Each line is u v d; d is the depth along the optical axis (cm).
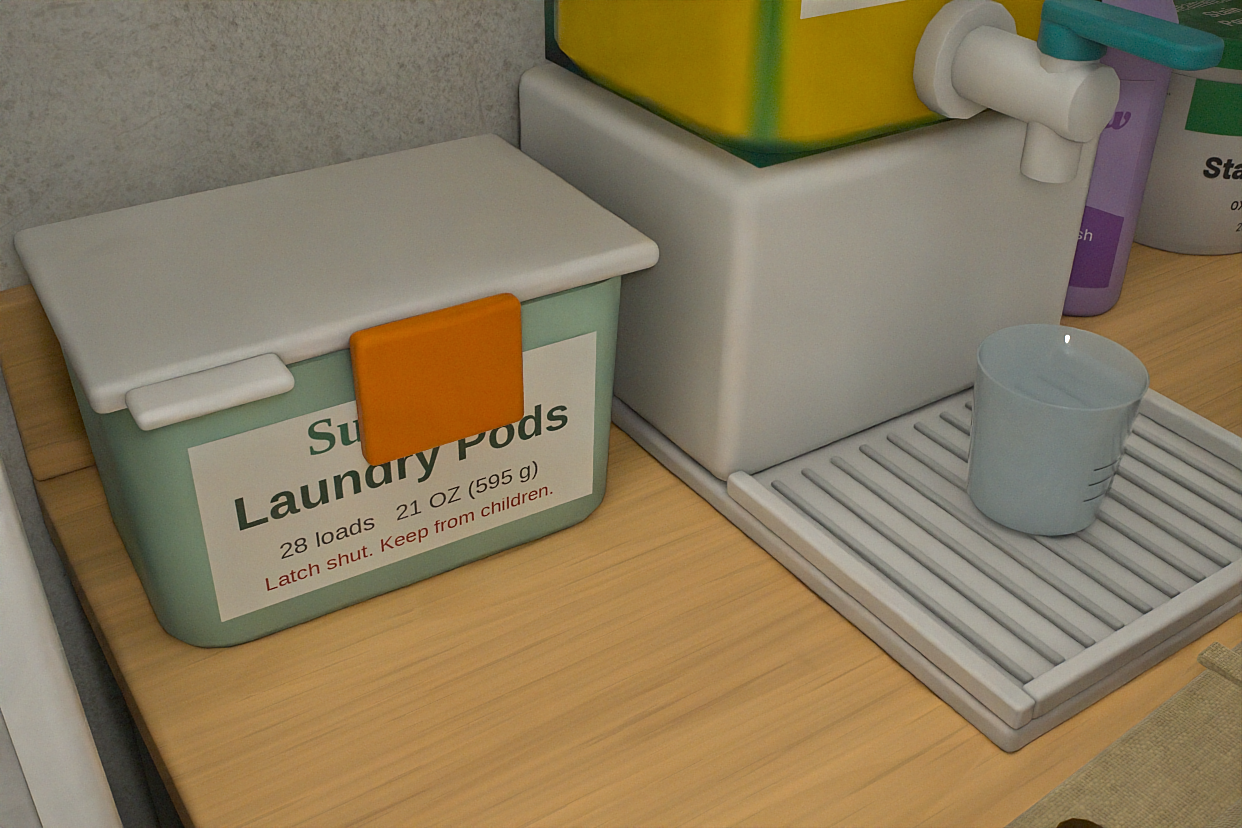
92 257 42.0
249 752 39.3
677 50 44.3
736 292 44.7
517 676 42.3
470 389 40.5
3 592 29.1
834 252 46.1
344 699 41.3
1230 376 59.0
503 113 56.9
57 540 49.6
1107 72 40.6
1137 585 44.6
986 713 39.7
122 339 37.4
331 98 52.1
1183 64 37.0
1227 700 36.5
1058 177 42.5
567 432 45.8
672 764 39.2
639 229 48.5
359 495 42.2
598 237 43.6
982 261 51.2
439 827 37.1
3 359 47.8
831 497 48.8
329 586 43.6
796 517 46.1
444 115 55.3
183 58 48.0
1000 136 48.4
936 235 48.9
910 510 47.7
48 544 54.1
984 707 39.8
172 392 35.5
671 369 49.4
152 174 49.4
